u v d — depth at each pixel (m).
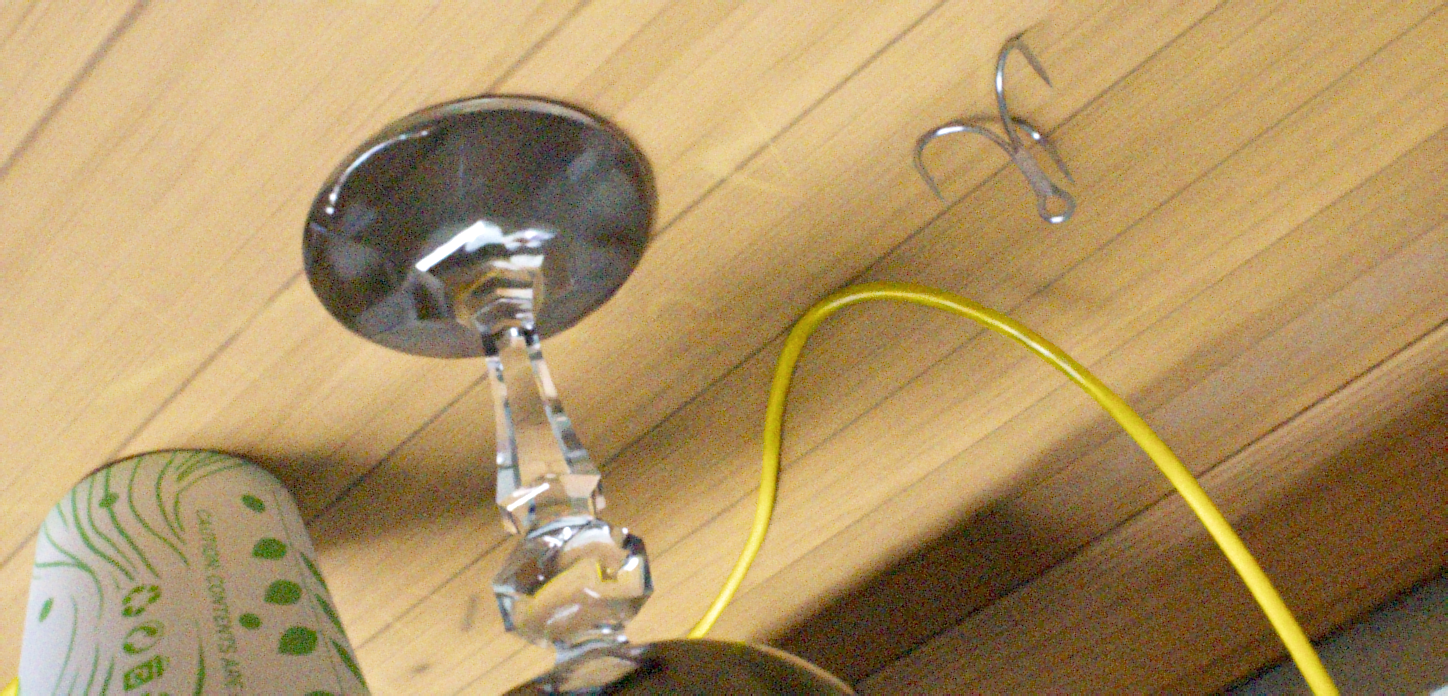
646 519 0.307
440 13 0.171
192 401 0.217
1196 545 0.400
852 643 0.428
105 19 0.154
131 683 0.179
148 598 0.193
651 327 0.245
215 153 0.177
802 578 0.368
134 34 0.157
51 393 0.204
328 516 0.260
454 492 0.269
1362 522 0.370
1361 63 0.252
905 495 0.345
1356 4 0.235
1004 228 0.257
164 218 0.183
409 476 0.258
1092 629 0.412
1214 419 0.377
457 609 0.313
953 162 0.234
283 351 0.215
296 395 0.226
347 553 0.275
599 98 0.193
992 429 0.330
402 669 0.331
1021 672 0.422
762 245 0.235
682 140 0.206
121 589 0.195
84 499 0.216
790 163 0.219
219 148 0.176
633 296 0.235
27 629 0.203
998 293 0.277
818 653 0.425
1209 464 0.406
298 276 0.202
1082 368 0.242
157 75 0.163
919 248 0.253
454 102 0.184
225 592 0.198
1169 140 0.251
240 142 0.176
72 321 0.193
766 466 0.299
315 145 0.182
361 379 0.228
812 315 0.253
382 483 0.257
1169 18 0.221
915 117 0.220
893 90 0.213
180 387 0.213
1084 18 0.214
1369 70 0.255
